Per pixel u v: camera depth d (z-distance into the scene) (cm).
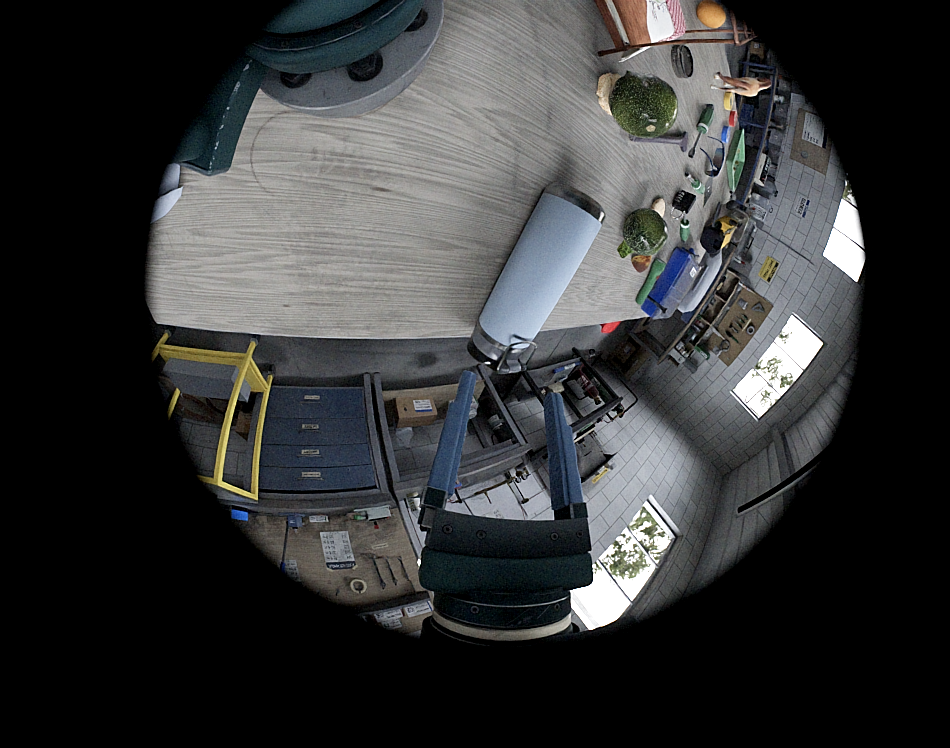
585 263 37.9
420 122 15.2
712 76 22.4
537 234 22.5
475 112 16.6
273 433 60.3
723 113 32.2
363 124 12.8
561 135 21.7
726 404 201.4
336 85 7.5
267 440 55.0
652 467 182.8
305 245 15.8
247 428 58.1
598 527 113.8
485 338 27.0
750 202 167.0
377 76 8.5
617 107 17.6
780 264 151.4
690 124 29.3
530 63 14.9
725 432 188.4
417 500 84.3
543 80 16.6
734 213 61.1
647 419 262.3
